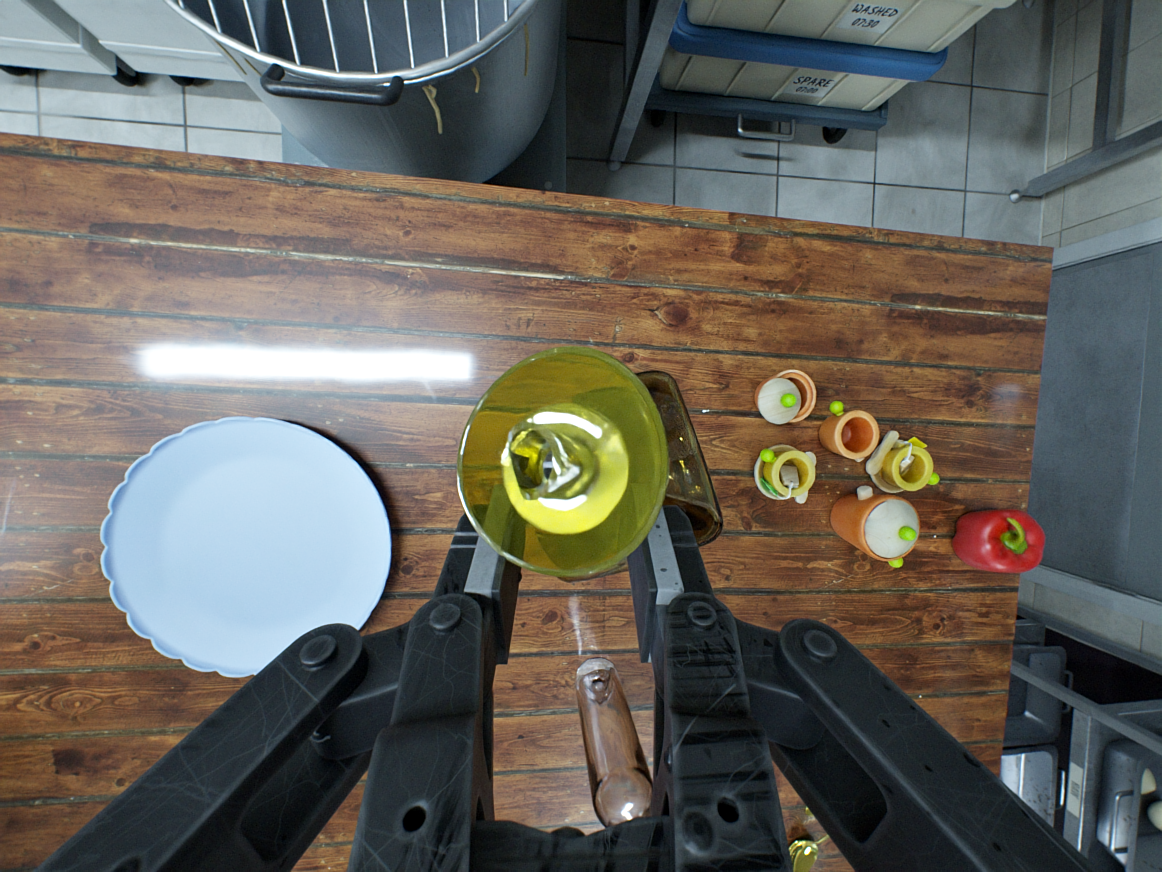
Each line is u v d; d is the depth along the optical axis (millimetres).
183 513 463
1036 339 589
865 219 1323
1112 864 904
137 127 1065
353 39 697
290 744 62
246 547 473
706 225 521
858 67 961
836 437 516
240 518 470
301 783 73
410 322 485
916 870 59
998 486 596
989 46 1340
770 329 540
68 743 467
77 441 450
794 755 79
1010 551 529
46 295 439
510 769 532
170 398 459
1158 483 1140
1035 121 1376
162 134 1073
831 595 574
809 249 540
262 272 463
